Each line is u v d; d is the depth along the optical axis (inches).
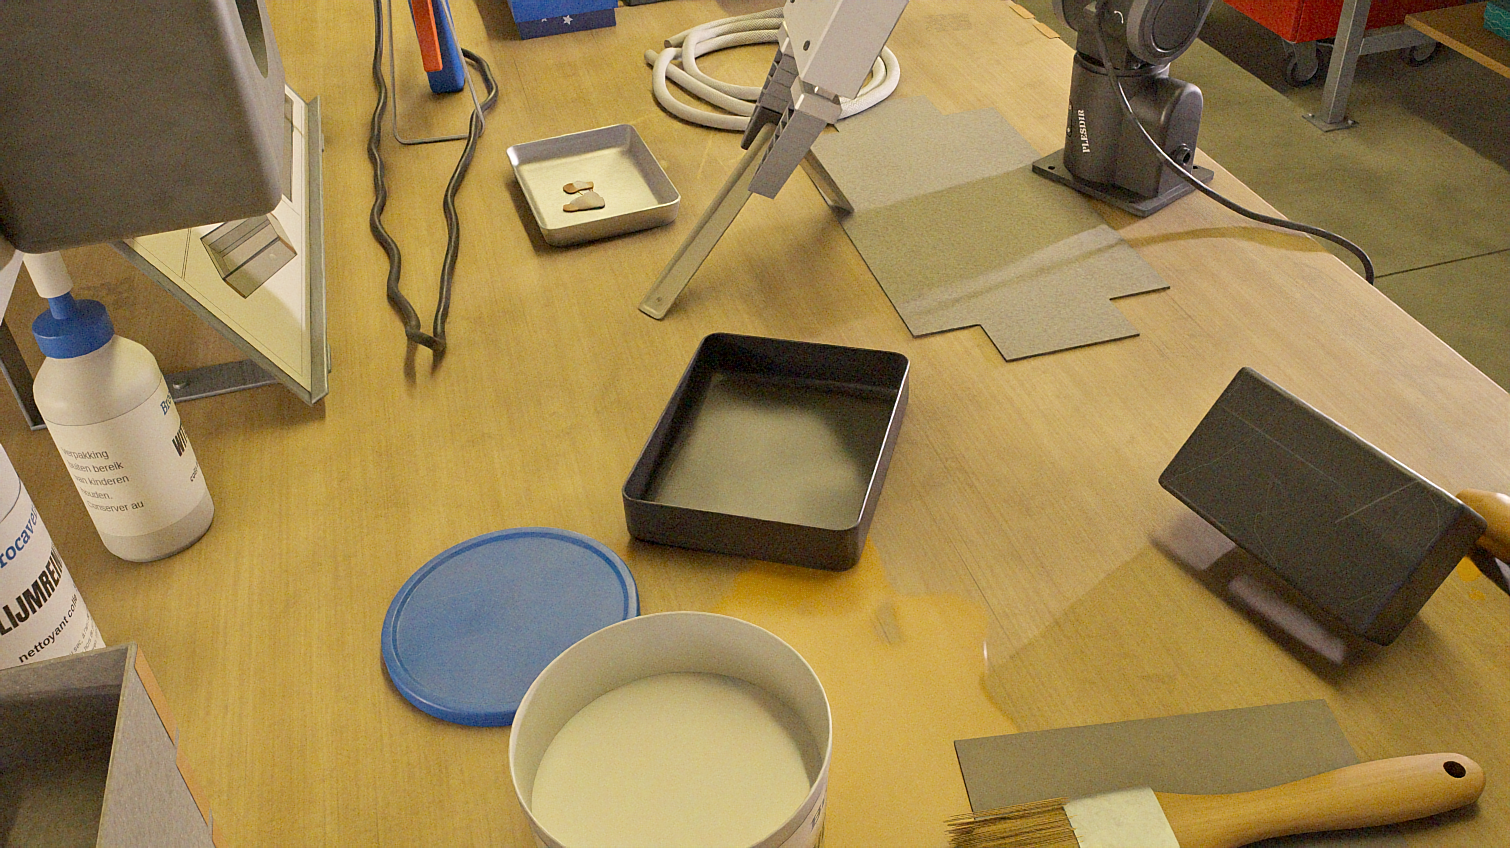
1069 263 33.24
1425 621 23.24
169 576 25.92
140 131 10.14
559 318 32.62
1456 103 118.43
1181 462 24.51
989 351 30.51
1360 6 109.65
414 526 26.71
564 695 19.68
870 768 21.38
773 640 19.50
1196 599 23.95
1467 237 100.19
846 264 33.93
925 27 46.42
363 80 45.34
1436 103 118.64
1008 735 21.66
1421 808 19.66
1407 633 23.04
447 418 29.57
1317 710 21.72
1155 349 30.21
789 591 24.67
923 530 25.80
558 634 23.73
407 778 21.72
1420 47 123.07
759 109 33.39
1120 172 35.68
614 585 24.65
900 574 24.87
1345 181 108.12
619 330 32.04
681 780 18.97
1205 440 24.30
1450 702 21.80
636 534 25.70
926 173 37.51
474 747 22.15
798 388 29.61
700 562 25.42
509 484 27.61
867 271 33.60
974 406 28.88
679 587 24.91
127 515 25.43
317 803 21.41
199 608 25.16
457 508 27.08
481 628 23.95
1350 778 19.97
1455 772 20.24
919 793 20.94
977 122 39.96
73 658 15.21
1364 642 22.93
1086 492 26.43
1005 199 36.05
